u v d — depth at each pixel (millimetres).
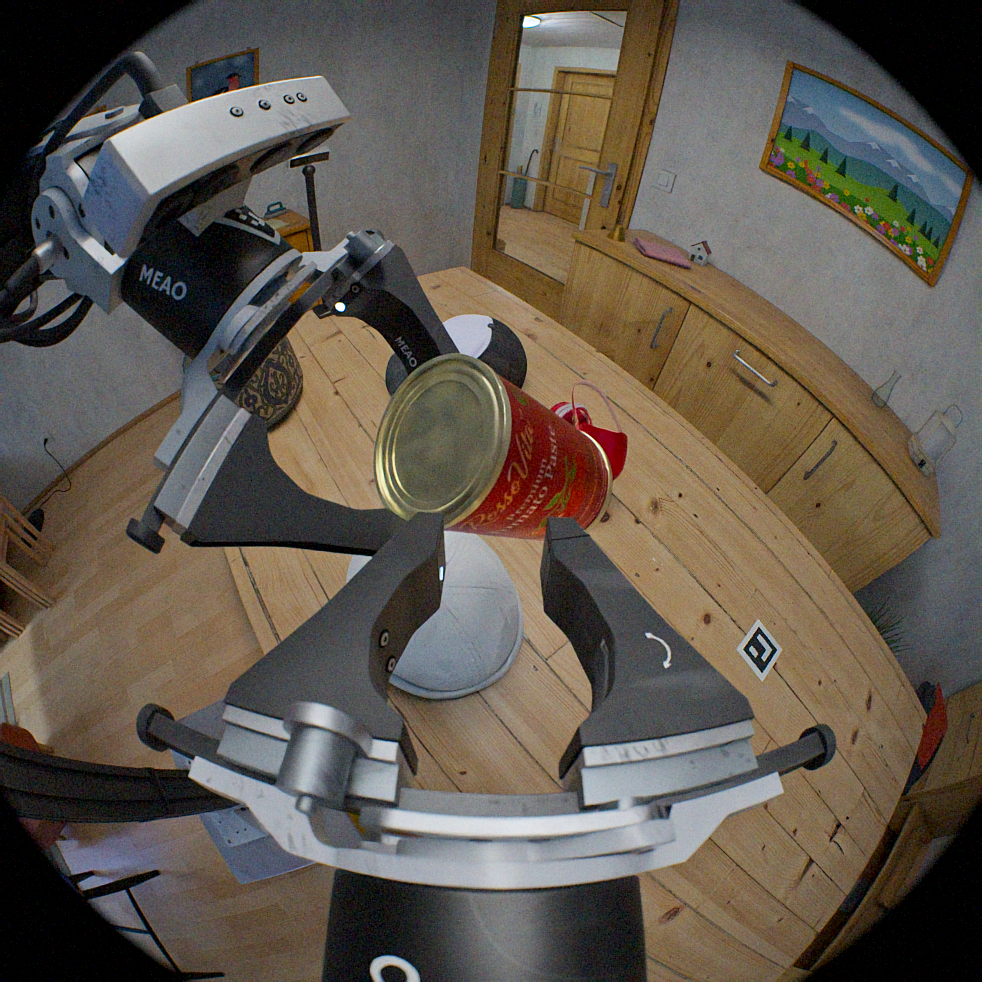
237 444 96
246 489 96
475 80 1188
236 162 54
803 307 873
